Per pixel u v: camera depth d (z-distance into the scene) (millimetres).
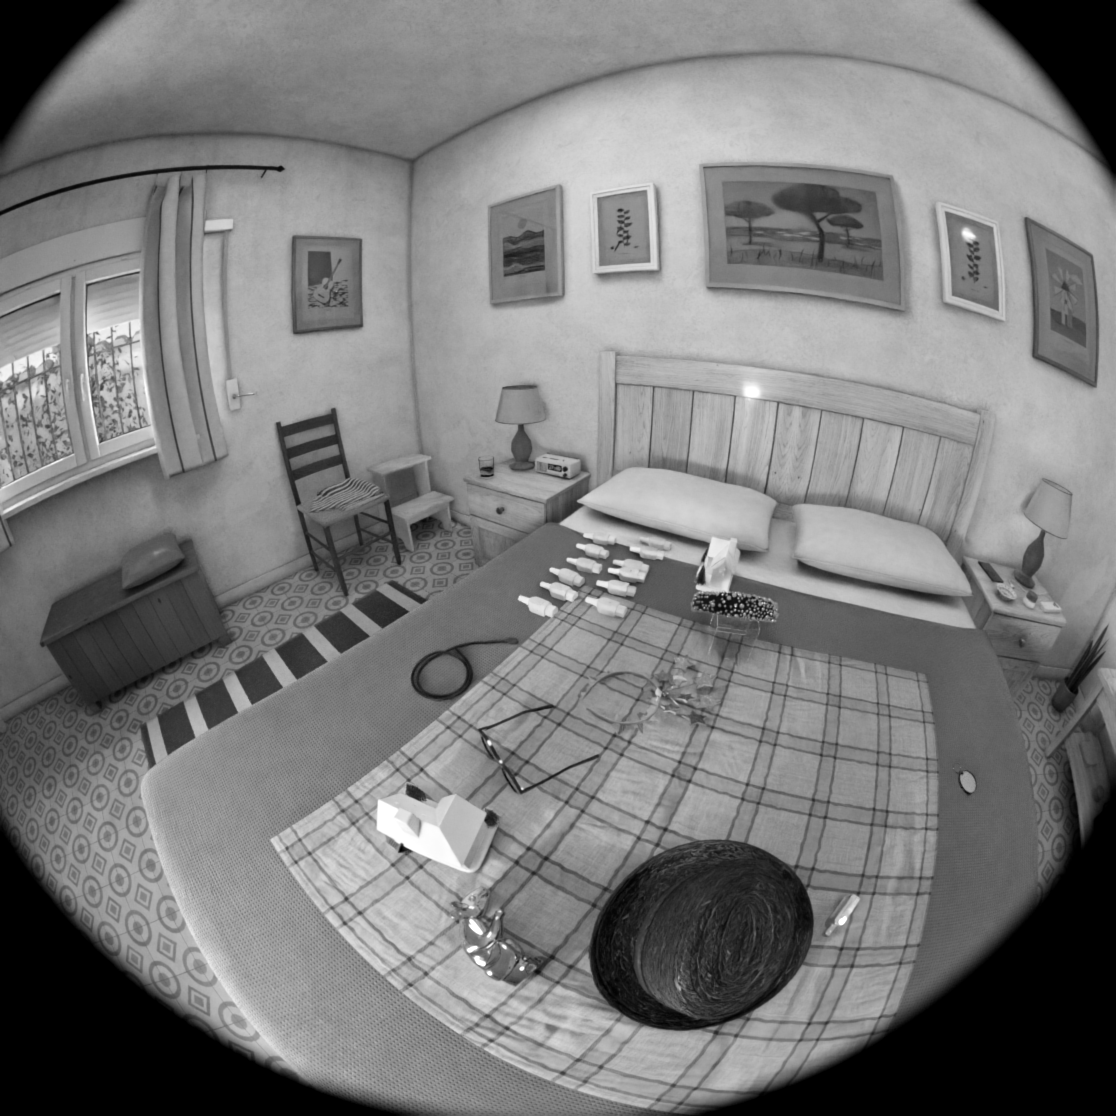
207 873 160
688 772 442
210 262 1128
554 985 145
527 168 1478
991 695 319
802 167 828
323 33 482
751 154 935
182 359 1119
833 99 602
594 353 1650
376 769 442
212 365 1319
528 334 1818
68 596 676
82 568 785
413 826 287
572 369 1742
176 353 1050
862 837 237
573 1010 108
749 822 336
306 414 1853
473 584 935
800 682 567
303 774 399
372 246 1889
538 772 464
